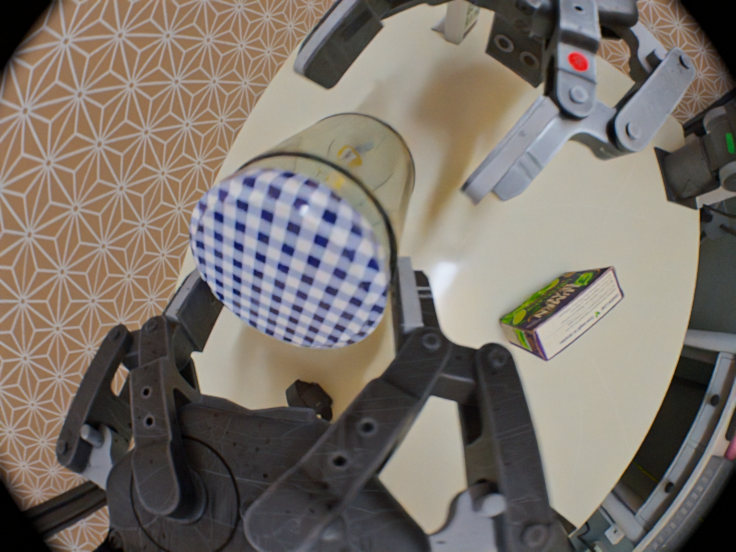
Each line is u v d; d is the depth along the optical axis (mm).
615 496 396
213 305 104
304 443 51
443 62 238
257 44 211
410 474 225
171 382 58
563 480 196
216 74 192
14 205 61
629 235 200
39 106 51
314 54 70
